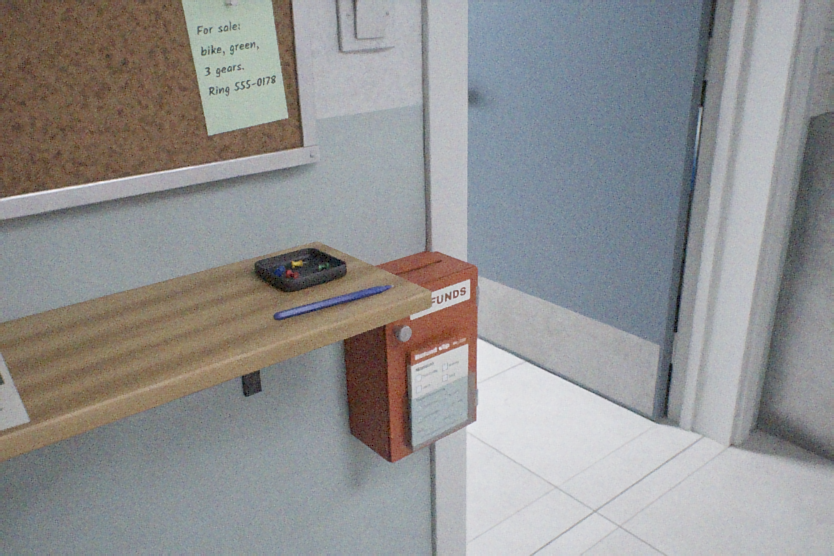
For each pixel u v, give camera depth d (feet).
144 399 2.047
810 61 5.620
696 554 5.528
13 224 2.431
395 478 3.981
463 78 3.444
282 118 2.890
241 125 2.787
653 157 6.445
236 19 2.662
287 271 2.752
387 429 3.364
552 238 7.627
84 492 2.853
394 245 3.516
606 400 7.611
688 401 6.964
